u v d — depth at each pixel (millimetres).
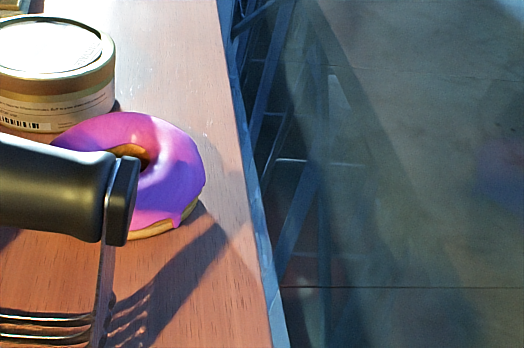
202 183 332
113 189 167
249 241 336
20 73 353
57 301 281
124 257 310
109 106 411
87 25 421
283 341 1354
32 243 308
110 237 175
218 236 335
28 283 286
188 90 462
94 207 166
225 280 309
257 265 322
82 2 563
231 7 1219
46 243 309
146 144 344
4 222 169
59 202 166
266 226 1662
